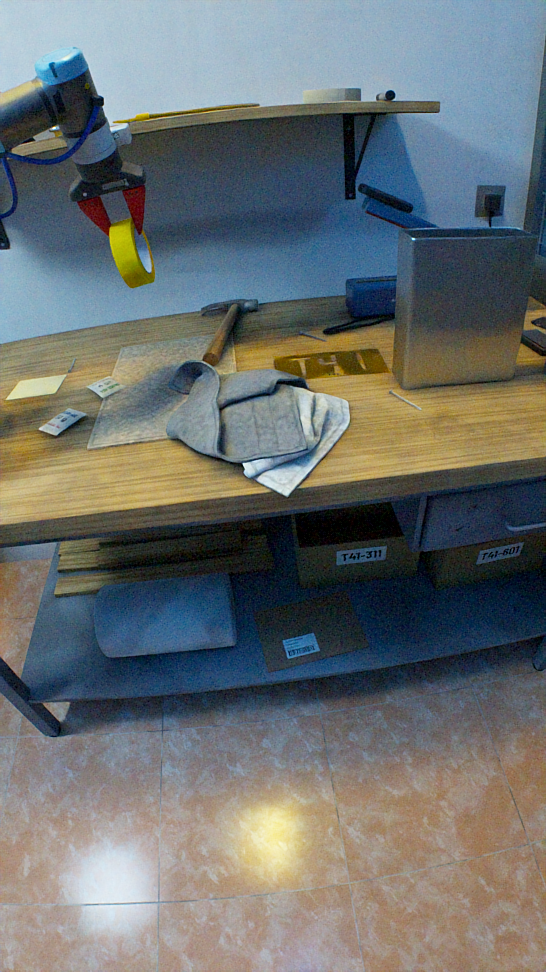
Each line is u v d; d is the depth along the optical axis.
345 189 1.011
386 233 1.085
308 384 0.810
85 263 1.065
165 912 0.836
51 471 0.704
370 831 0.936
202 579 1.084
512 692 1.145
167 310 1.161
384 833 0.930
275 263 1.113
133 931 0.809
